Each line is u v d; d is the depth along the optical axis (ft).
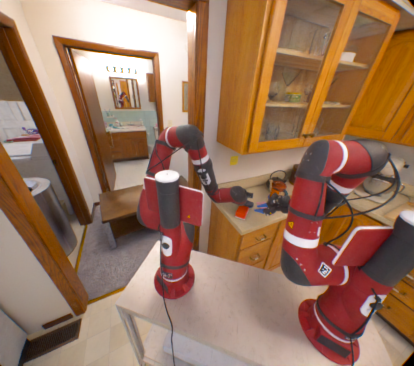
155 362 3.444
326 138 3.855
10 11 4.294
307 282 1.799
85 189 7.536
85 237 6.739
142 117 14.365
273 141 3.148
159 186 1.793
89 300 4.769
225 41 2.924
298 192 1.707
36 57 5.283
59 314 4.213
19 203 2.770
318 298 2.294
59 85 6.032
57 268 3.554
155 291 2.598
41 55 5.560
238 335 2.170
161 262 2.392
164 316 2.316
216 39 2.897
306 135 3.345
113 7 5.747
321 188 1.533
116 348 3.931
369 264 1.620
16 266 3.226
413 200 4.762
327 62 2.836
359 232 1.448
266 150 3.178
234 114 3.053
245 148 3.016
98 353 3.856
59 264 3.611
